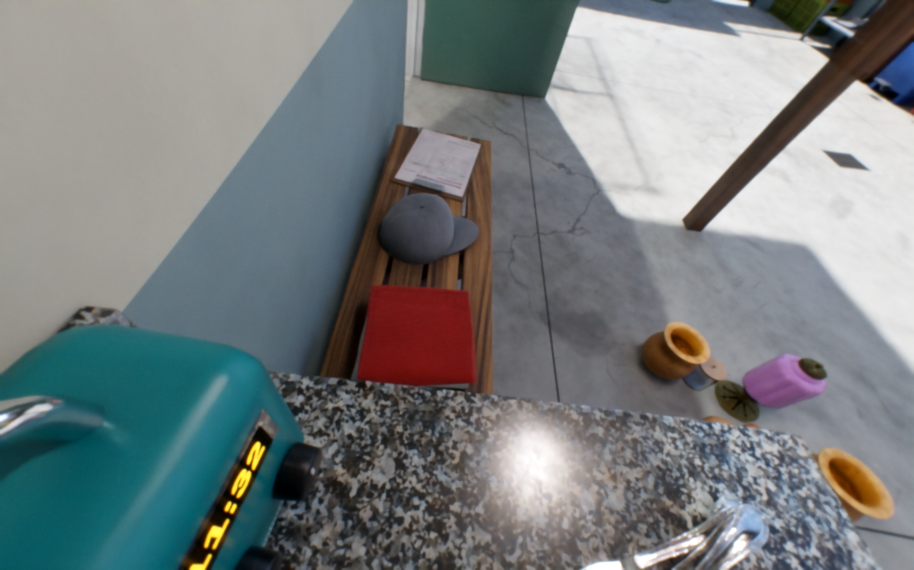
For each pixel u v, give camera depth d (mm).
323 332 803
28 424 110
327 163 661
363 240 923
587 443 307
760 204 2186
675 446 319
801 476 323
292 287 574
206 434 137
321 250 699
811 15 4584
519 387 1226
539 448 297
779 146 1547
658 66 3358
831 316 1692
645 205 1999
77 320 224
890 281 1913
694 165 2354
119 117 239
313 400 291
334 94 649
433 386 663
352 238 961
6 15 184
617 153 2296
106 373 140
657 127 2606
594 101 2707
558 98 2641
